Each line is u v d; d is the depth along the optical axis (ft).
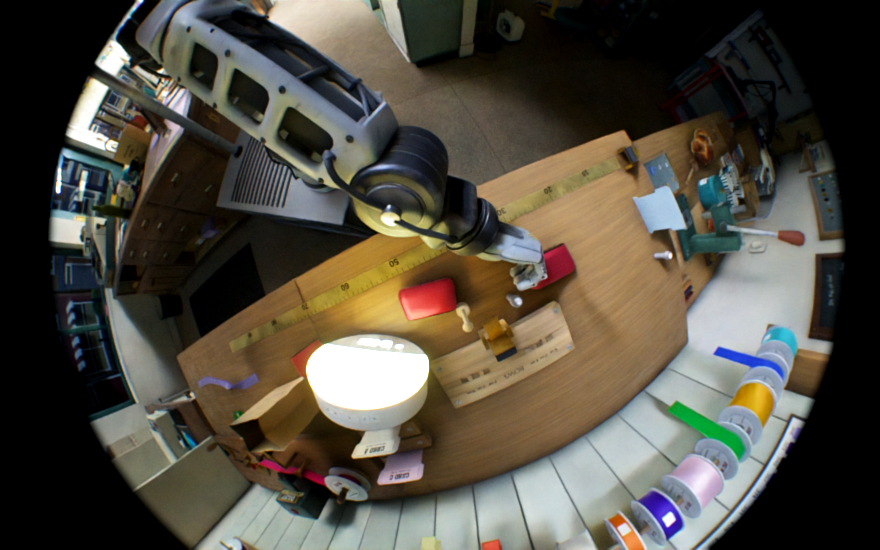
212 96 0.265
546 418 1.165
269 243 4.182
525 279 0.928
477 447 1.156
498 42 4.355
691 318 1.400
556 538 0.412
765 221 1.002
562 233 1.222
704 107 3.784
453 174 4.240
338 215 2.145
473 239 0.692
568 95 4.352
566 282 1.209
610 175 1.241
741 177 1.542
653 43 4.634
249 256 4.150
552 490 0.802
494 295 1.207
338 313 1.202
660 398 0.959
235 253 4.171
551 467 1.008
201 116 1.546
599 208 1.230
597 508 0.490
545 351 1.120
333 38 4.482
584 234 1.222
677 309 1.195
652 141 1.600
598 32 3.998
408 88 4.345
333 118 0.381
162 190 1.514
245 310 1.198
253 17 0.228
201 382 1.152
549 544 0.387
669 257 1.063
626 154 1.184
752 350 0.476
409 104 4.321
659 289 1.204
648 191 1.238
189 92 1.263
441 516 0.857
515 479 1.038
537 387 1.179
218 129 1.949
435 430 1.165
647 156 1.590
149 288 2.533
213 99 0.272
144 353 2.064
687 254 1.478
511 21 3.649
